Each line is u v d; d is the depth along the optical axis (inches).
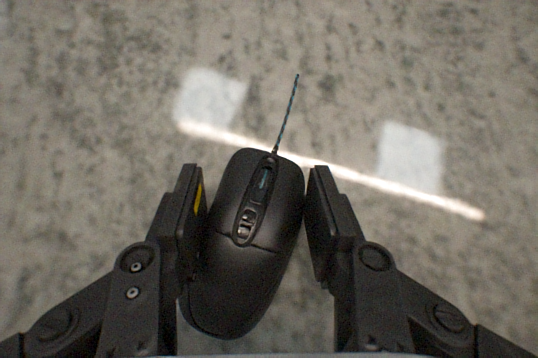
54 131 5.31
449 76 5.55
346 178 5.19
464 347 2.43
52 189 5.12
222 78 5.51
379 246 3.05
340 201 3.52
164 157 5.24
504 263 4.95
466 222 5.07
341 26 5.72
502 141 5.33
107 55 5.58
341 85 5.50
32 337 2.35
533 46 5.66
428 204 5.12
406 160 5.26
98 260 4.92
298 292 4.85
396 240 5.01
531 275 4.93
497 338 2.58
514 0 5.83
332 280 3.30
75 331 2.41
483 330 2.63
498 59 5.61
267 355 2.04
